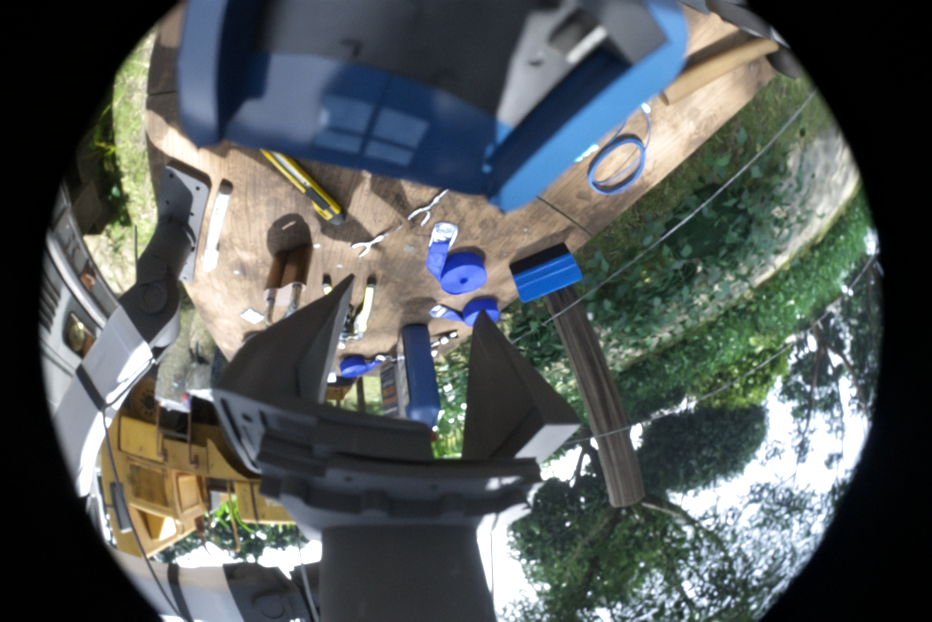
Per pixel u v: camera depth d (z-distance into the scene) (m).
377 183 0.225
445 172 0.052
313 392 0.080
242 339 0.415
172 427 1.372
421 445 0.056
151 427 0.973
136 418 1.012
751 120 0.488
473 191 0.059
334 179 0.206
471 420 0.121
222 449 1.949
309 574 0.134
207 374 0.755
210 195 0.157
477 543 0.060
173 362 0.945
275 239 0.244
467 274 0.356
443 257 0.336
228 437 1.592
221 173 0.145
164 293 0.121
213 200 0.163
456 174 0.053
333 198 0.225
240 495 1.369
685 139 0.190
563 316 0.538
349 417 0.053
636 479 0.351
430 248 0.322
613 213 0.319
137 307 0.094
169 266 0.137
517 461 0.069
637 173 0.243
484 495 0.060
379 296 0.402
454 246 0.335
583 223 0.333
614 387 0.447
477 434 0.113
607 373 0.461
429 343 0.501
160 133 0.065
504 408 0.098
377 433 0.054
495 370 0.111
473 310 0.469
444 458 0.061
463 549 0.053
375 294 0.395
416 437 0.058
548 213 0.307
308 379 0.070
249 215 0.202
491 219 0.303
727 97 0.107
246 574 0.087
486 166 0.052
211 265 0.218
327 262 0.305
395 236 0.297
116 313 0.069
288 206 0.214
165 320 0.122
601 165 0.241
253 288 0.302
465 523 0.059
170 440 1.091
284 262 0.253
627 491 0.345
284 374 0.053
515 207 0.051
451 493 0.054
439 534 0.053
